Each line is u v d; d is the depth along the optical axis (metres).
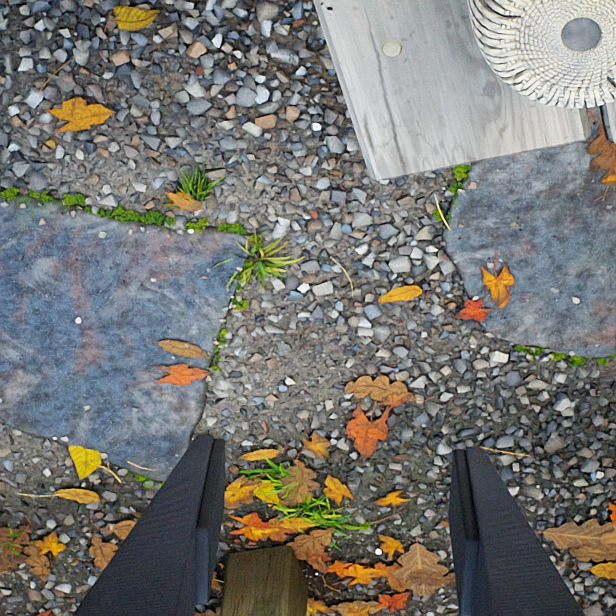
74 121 1.635
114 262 1.754
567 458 1.936
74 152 1.670
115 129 1.650
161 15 1.560
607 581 2.081
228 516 2.027
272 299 1.789
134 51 1.583
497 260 1.728
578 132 0.649
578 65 0.546
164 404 1.893
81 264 1.758
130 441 1.936
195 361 1.845
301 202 1.694
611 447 1.915
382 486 1.980
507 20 0.537
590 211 1.680
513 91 0.638
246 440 1.935
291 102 1.613
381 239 1.727
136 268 1.758
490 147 0.656
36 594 2.145
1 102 1.632
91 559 2.094
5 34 1.581
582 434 1.901
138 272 1.762
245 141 1.647
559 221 1.690
